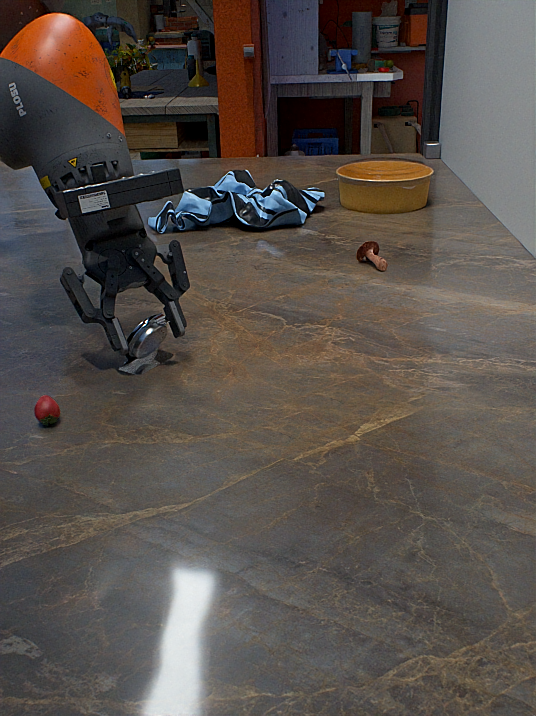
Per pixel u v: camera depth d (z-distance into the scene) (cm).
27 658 46.1
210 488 61.7
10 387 79.3
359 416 71.7
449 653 45.6
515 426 69.2
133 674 44.8
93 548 55.3
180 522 57.8
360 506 59.0
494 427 69.2
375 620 48.1
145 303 100.5
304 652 45.9
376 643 46.4
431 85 180.6
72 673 45.0
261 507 59.2
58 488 62.4
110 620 48.8
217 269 112.4
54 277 111.2
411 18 503.9
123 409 74.2
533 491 60.1
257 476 63.1
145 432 70.1
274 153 431.9
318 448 66.8
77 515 59.0
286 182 133.9
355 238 124.9
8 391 78.4
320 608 49.2
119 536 56.5
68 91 77.7
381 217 136.4
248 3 293.5
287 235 127.7
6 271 114.4
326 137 513.4
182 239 127.3
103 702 43.1
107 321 79.1
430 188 155.9
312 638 46.9
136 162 190.9
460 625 47.6
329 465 64.3
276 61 405.5
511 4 123.3
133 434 69.9
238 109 310.8
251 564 53.3
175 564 53.5
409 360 82.4
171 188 76.3
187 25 1325.5
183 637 47.3
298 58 404.6
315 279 107.2
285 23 397.3
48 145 78.2
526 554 53.4
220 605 49.7
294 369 81.2
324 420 71.2
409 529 56.3
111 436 69.7
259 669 44.9
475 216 135.2
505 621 47.7
